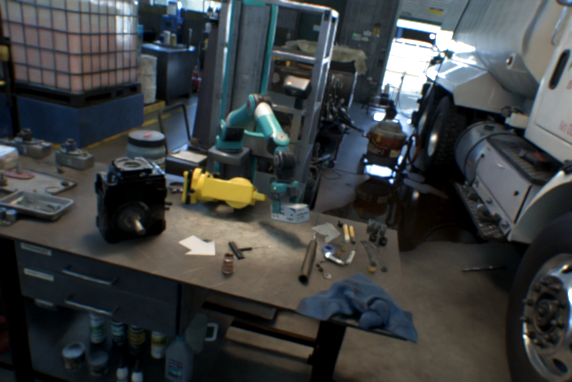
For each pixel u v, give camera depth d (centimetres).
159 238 139.7
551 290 184.6
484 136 388.7
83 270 129.2
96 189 130.3
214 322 201.3
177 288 125.0
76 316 189.4
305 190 270.7
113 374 164.1
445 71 583.0
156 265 125.4
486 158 342.1
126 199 128.1
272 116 158.1
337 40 941.9
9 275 135.3
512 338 220.1
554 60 273.4
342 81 555.9
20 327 145.4
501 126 413.7
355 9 911.8
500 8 380.0
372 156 496.5
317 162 300.3
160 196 137.7
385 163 492.8
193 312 141.7
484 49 404.2
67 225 137.5
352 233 163.5
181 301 128.9
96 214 147.4
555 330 179.4
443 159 500.7
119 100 469.0
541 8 294.3
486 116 487.7
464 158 400.9
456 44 540.6
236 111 180.2
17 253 131.8
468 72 494.7
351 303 118.3
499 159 312.2
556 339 177.2
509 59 317.5
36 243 125.8
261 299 118.8
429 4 876.6
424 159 560.7
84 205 151.9
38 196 147.1
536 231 240.9
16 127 191.4
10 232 128.4
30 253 130.7
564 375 177.4
